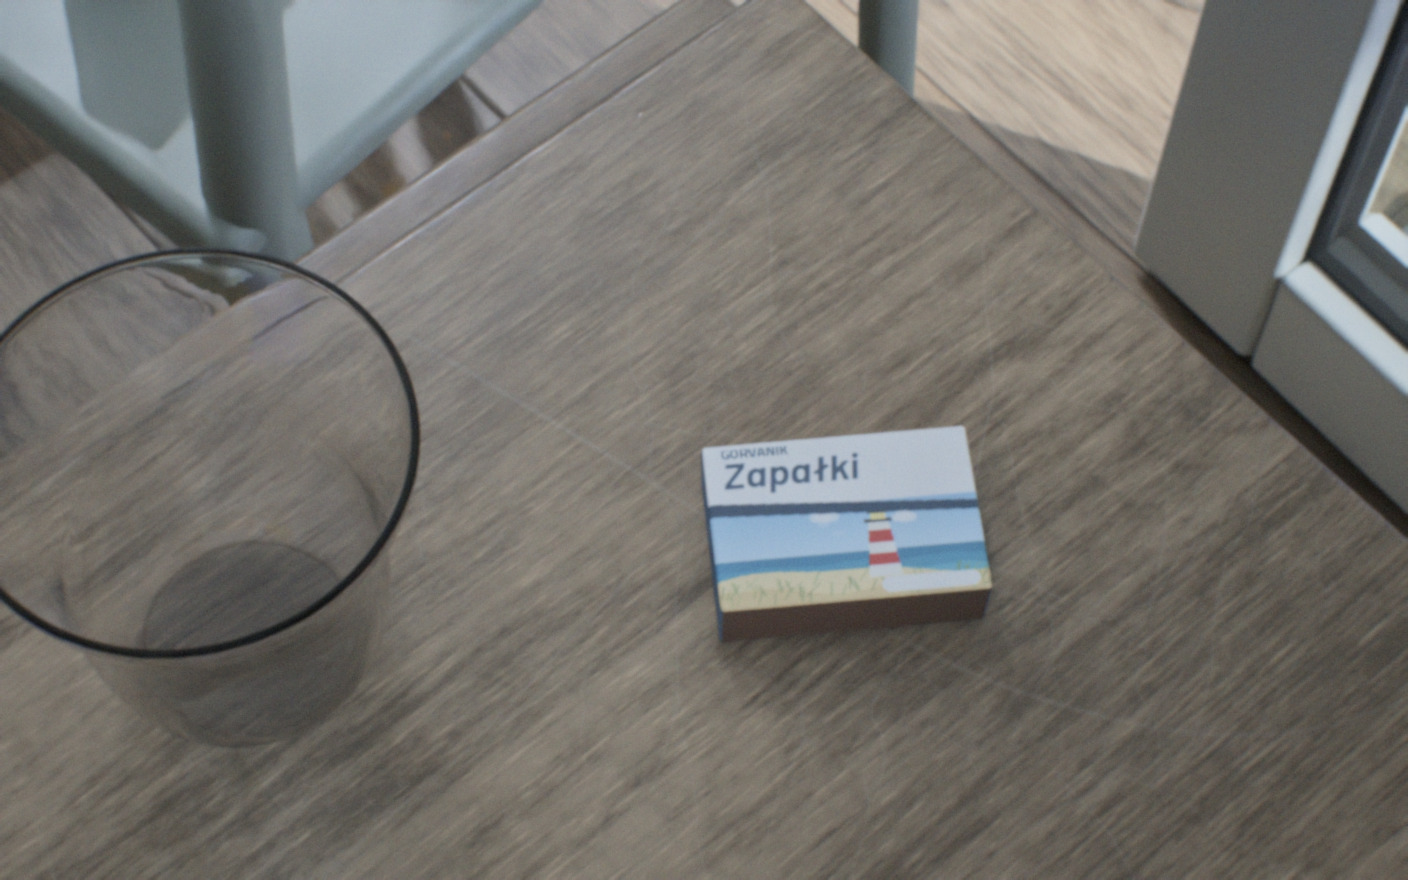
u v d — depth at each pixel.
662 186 0.569
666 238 0.562
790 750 0.507
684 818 0.500
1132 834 0.499
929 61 1.510
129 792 0.503
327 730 0.509
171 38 0.958
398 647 0.517
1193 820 0.500
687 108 0.579
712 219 0.565
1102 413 0.542
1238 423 0.541
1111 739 0.508
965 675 0.514
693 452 0.538
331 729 0.509
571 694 0.512
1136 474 0.536
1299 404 1.379
